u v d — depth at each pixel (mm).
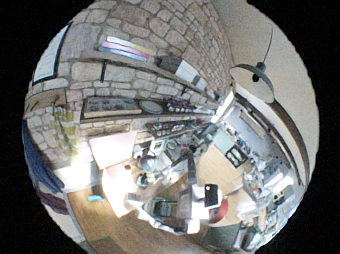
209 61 848
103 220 600
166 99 930
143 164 509
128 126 840
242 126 6815
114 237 434
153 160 525
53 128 204
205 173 2517
